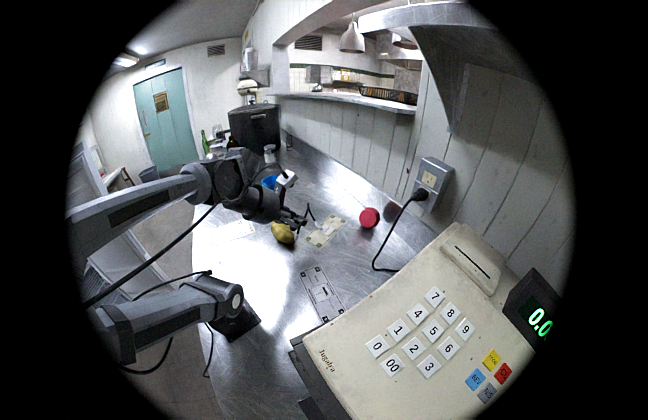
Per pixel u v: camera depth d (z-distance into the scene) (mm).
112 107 1223
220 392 195
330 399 159
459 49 150
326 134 769
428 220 441
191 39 1309
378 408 122
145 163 2148
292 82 2796
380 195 571
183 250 1526
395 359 160
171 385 548
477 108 227
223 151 1188
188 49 1524
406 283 225
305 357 211
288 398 210
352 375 162
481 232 301
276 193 371
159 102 2427
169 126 2145
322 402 162
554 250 135
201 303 186
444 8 63
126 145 1746
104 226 69
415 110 371
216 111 2453
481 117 228
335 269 454
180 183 154
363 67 3173
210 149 1262
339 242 528
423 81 305
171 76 1674
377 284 416
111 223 75
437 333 163
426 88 308
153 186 122
